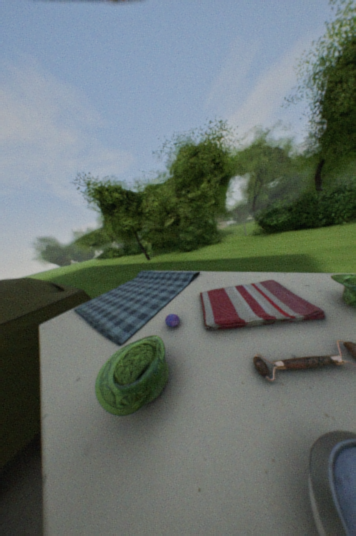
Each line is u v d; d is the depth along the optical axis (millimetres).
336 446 61
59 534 102
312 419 126
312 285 323
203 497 103
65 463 138
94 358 267
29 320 510
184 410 155
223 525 91
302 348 190
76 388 215
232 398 155
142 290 567
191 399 164
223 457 118
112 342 301
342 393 138
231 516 94
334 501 50
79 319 455
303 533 84
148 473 119
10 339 472
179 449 128
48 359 298
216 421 140
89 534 100
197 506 100
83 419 171
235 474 109
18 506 440
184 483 110
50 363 284
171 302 413
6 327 469
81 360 271
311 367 161
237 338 231
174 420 149
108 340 311
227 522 92
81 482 124
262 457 113
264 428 128
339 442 62
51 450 150
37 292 581
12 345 473
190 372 195
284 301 281
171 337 271
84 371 243
